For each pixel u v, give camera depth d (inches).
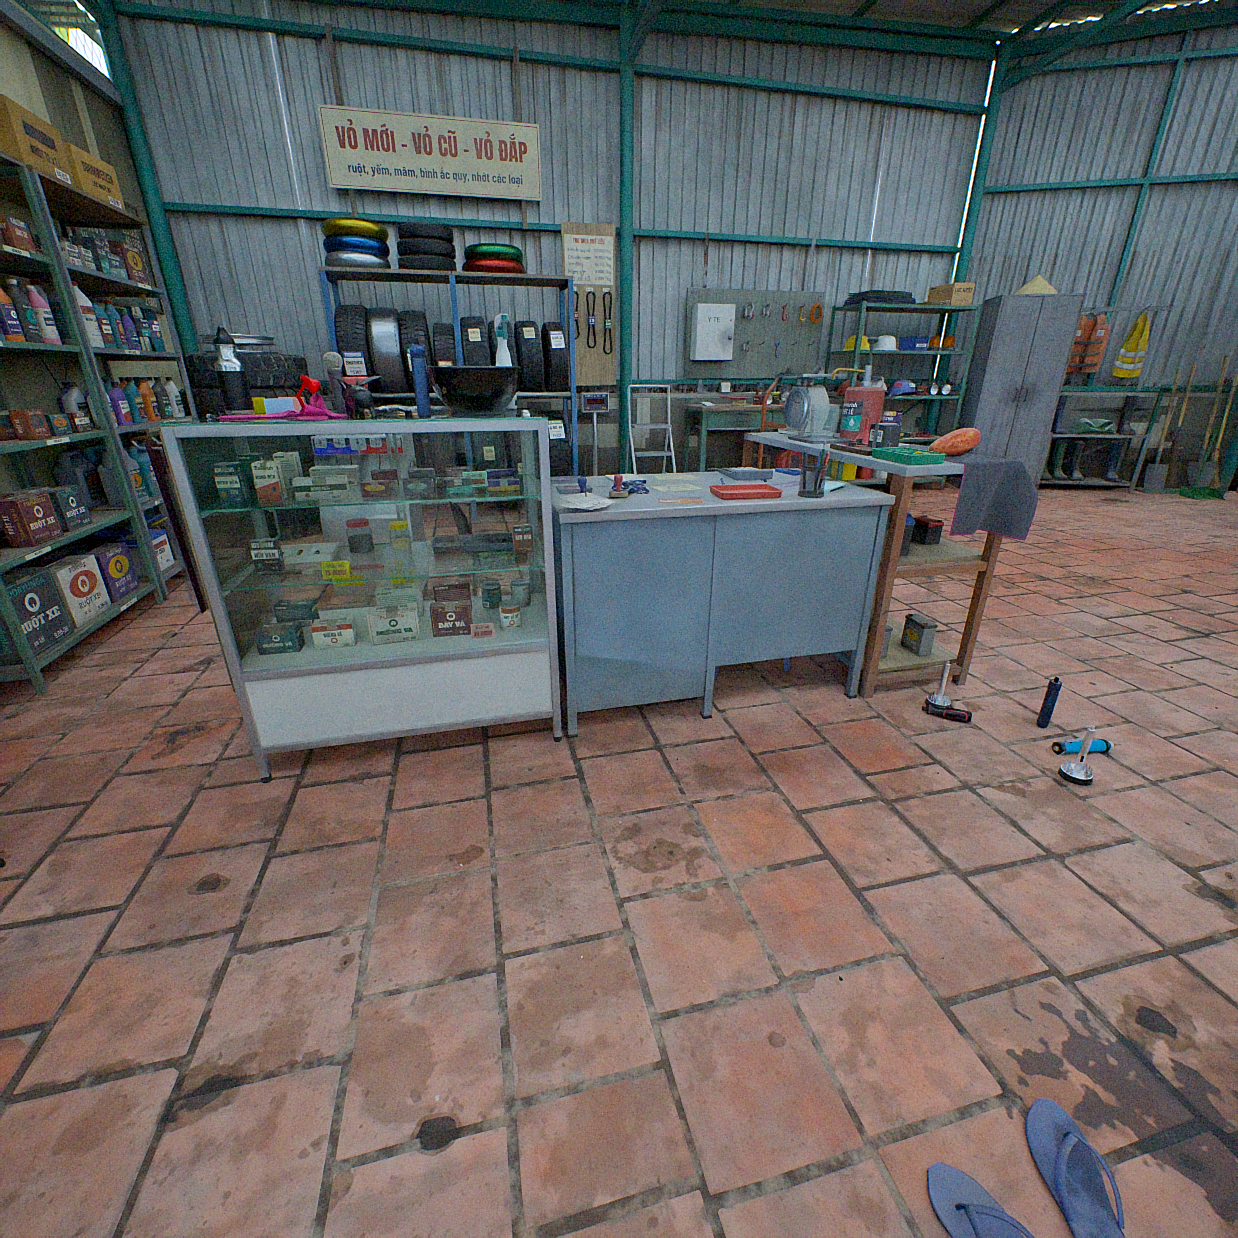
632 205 192.68
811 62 196.34
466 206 187.56
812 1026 43.30
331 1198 34.28
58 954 48.68
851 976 46.88
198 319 181.93
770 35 187.53
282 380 160.26
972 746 75.77
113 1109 38.42
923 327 239.16
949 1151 36.34
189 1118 37.97
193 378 153.17
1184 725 80.27
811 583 78.09
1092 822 62.94
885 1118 37.97
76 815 64.05
